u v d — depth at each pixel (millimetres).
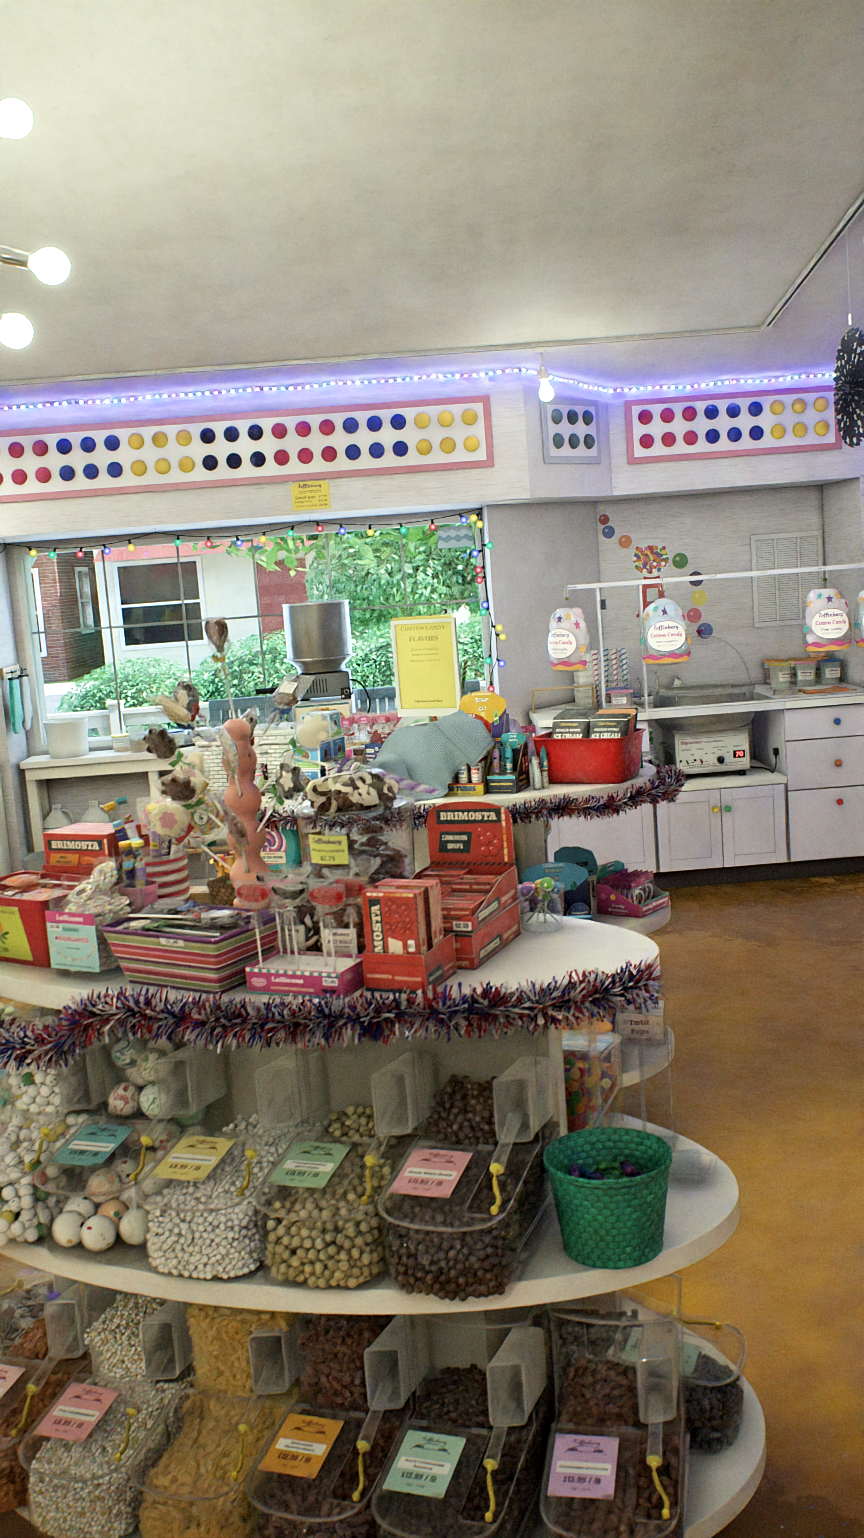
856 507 7212
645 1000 2129
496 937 2336
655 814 7032
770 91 4055
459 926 2246
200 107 3891
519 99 3987
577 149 4333
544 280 5446
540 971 2214
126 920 2352
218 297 5356
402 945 2145
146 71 3680
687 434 7036
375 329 5866
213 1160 2235
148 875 2549
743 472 7104
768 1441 2686
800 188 4760
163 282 5160
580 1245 2100
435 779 3986
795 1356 2959
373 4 3450
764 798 7016
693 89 4008
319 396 6551
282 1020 2116
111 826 2688
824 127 4314
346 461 6583
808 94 4092
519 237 4997
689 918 6528
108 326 5580
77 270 4984
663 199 4762
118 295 5255
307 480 6603
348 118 4020
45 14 3383
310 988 2161
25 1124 2505
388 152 4254
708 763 7115
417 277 5309
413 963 2136
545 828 4607
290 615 6971
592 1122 2481
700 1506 2193
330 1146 2234
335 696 7053
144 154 4144
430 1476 2094
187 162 4216
